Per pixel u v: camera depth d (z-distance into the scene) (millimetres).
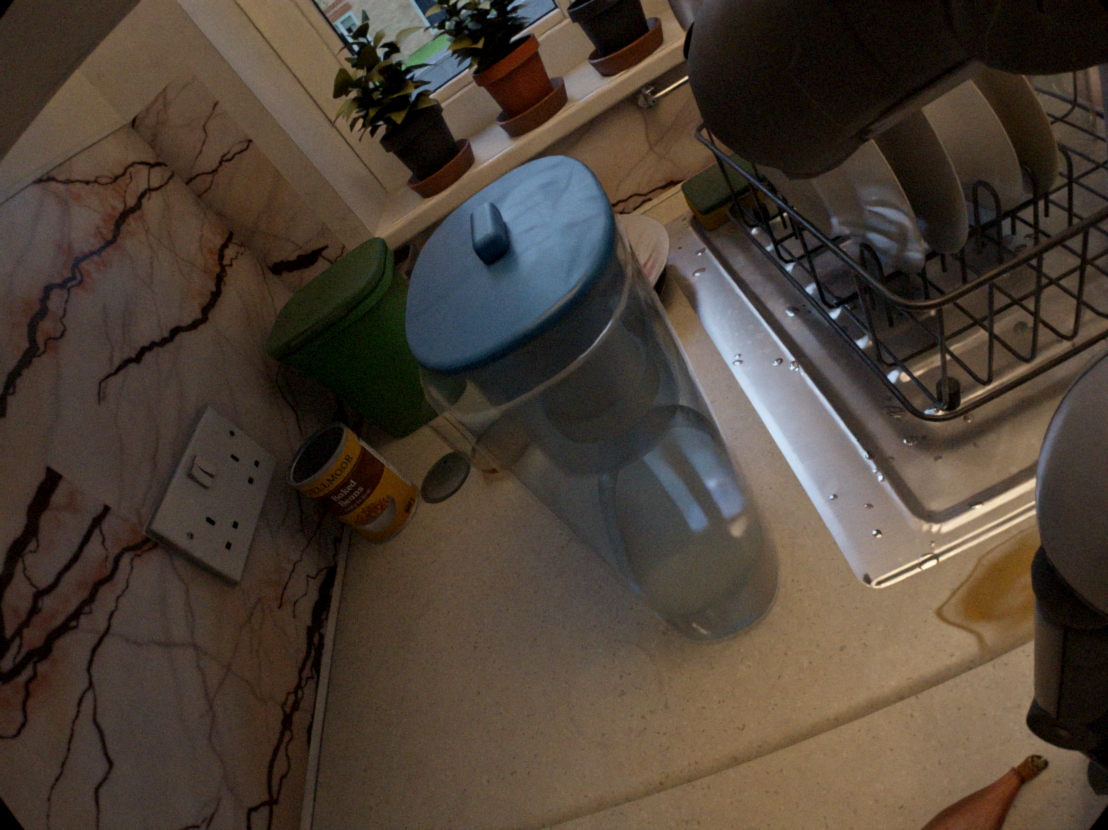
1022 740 234
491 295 233
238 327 620
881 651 294
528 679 396
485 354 211
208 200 660
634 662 365
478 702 404
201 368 542
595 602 409
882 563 320
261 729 415
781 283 529
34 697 285
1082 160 431
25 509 333
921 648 284
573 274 211
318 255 724
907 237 325
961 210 307
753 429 434
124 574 378
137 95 575
